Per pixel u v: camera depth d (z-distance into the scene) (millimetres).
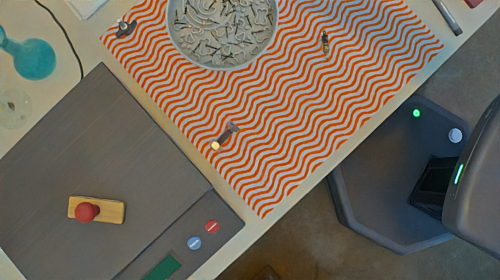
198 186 694
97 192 694
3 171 695
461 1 779
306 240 1667
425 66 772
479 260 1662
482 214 669
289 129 764
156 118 766
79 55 773
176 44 757
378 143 1431
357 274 1660
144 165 696
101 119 700
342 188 1424
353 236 1668
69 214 672
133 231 690
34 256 688
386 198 1422
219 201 712
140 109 701
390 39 773
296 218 1671
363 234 1426
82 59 772
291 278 1659
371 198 1422
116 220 671
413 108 1438
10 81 770
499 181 671
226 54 759
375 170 1427
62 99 702
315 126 764
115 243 689
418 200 1366
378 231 1416
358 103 767
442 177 1274
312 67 770
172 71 769
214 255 754
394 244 1414
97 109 701
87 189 694
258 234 756
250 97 767
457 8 778
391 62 771
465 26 776
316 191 1677
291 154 762
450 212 704
